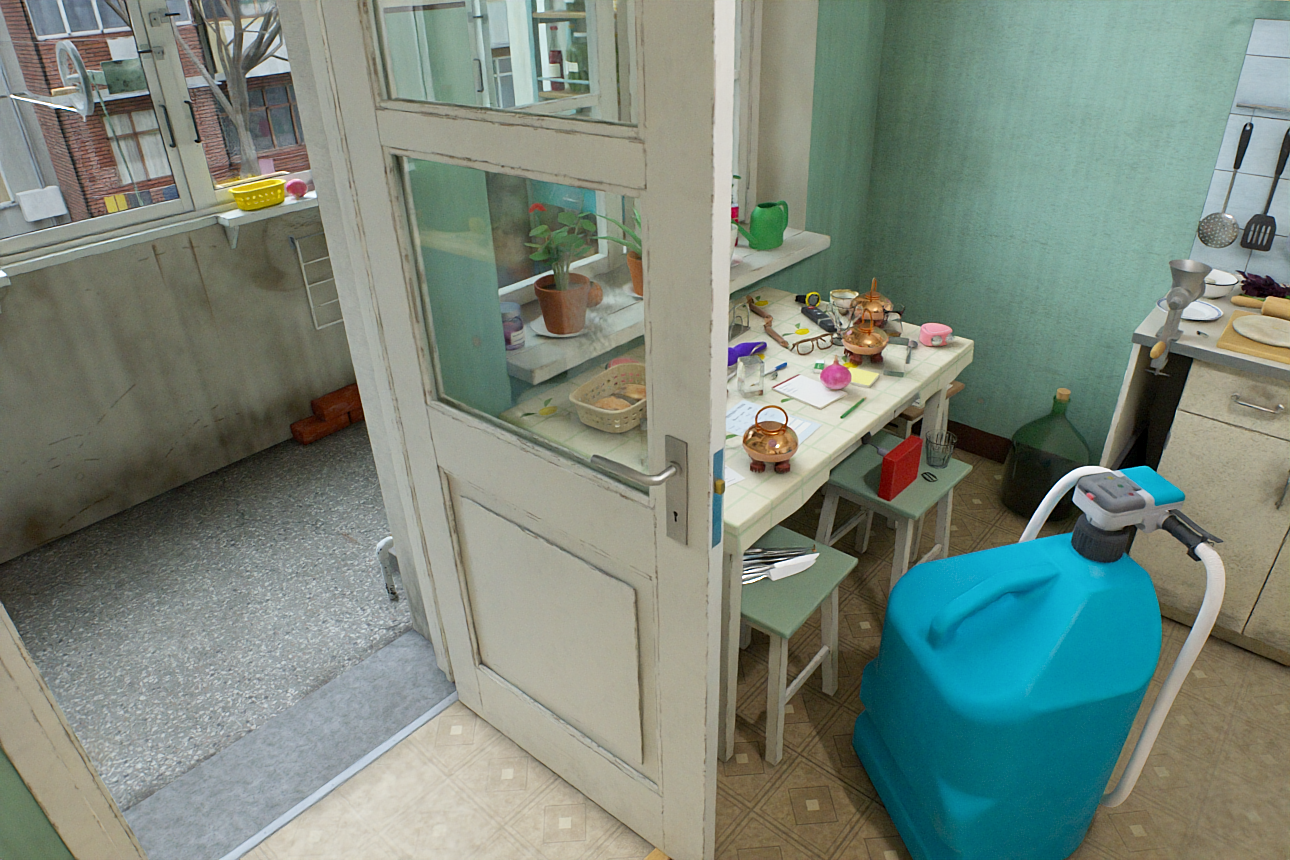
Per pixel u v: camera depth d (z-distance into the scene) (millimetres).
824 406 1927
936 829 1596
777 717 1883
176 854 1769
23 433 2619
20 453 2630
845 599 2452
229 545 2752
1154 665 1461
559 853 1768
